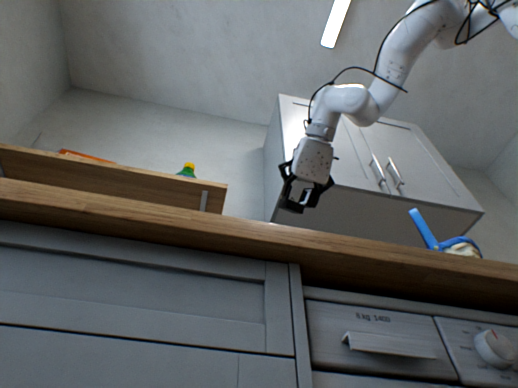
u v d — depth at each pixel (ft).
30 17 4.683
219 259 1.567
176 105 6.490
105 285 1.365
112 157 4.903
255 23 5.486
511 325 1.734
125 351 1.165
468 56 5.771
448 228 4.196
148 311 1.295
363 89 2.369
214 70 6.020
